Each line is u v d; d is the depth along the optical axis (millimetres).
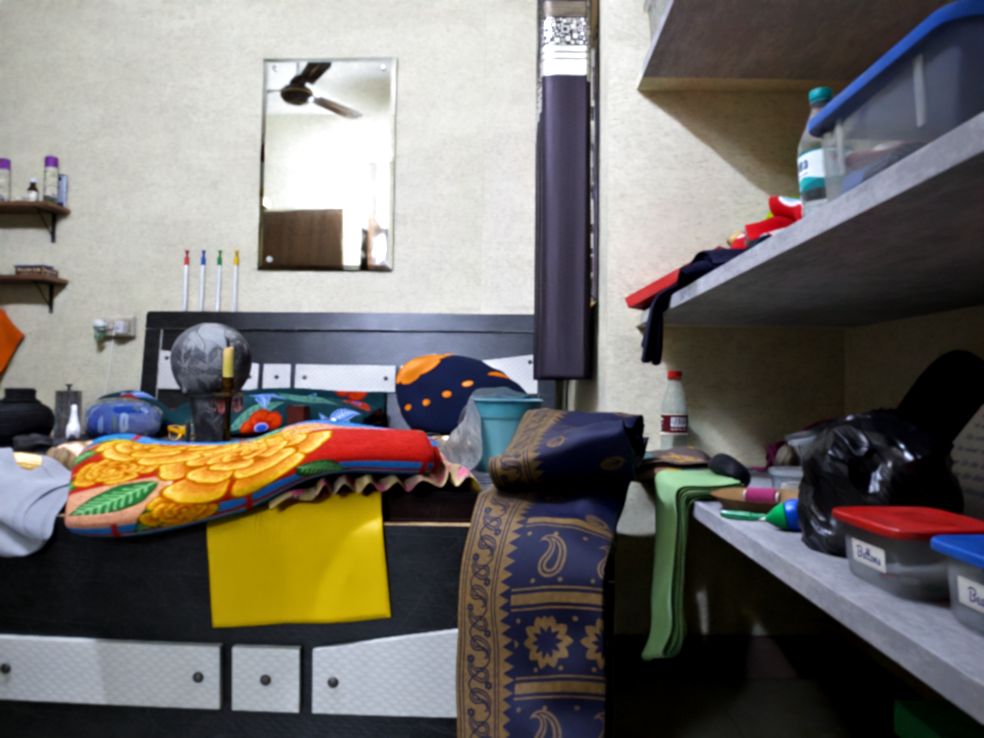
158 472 1287
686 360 1903
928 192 583
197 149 3570
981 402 1168
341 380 3247
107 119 3584
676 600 1249
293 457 1288
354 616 1303
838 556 843
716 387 1900
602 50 2059
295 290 3546
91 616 1327
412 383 2993
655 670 1877
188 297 3557
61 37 3598
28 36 3602
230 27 3578
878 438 845
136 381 3555
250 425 2746
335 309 3540
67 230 3577
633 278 1910
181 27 3584
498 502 1218
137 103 3582
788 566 823
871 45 1628
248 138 3565
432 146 3544
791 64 1740
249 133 3566
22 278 3386
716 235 1907
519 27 3452
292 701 1298
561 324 2058
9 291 3578
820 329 1896
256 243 3555
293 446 1314
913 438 833
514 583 1128
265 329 3296
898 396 1619
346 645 1300
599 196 2109
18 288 3578
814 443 911
